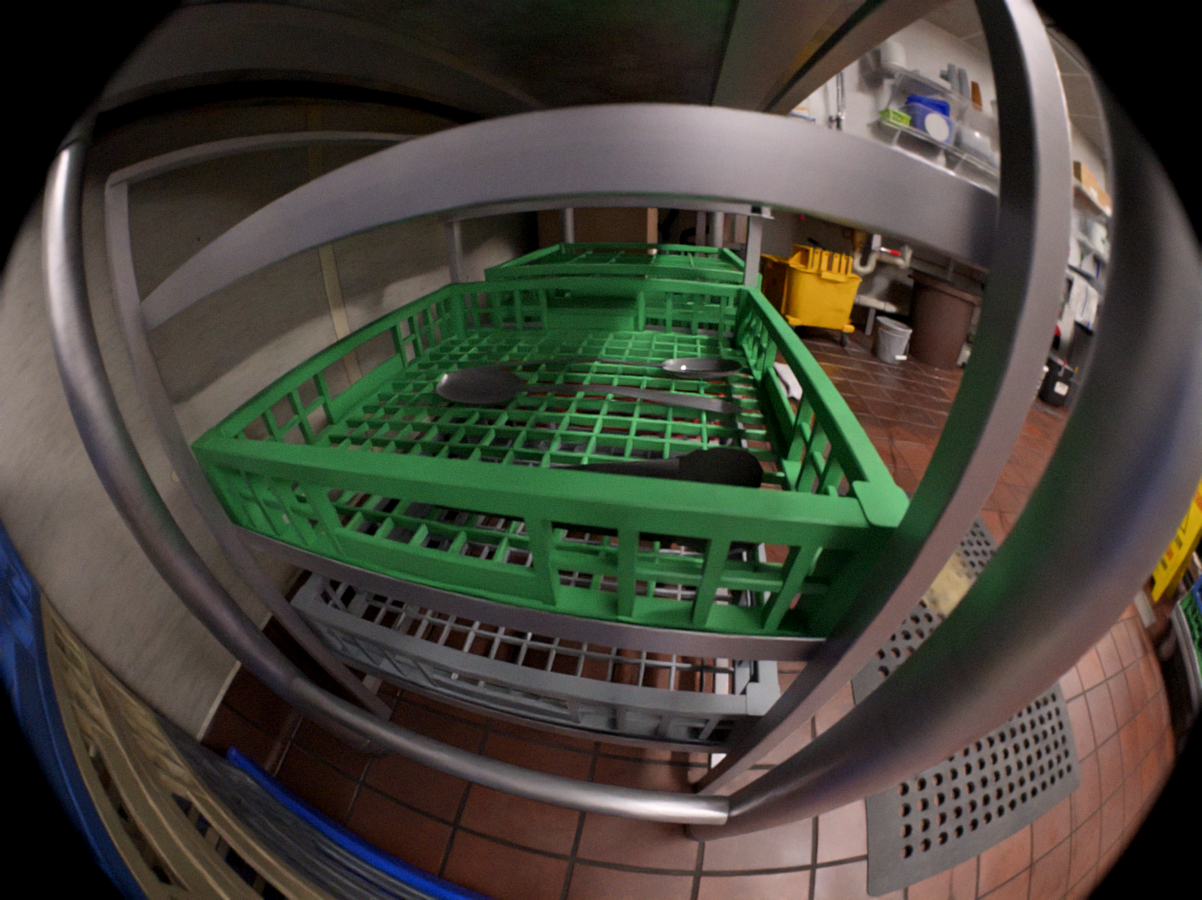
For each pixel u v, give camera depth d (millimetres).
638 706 283
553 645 418
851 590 165
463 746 465
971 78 797
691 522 157
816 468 254
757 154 72
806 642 185
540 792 238
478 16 216
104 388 98
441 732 479
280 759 381
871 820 326
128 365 191
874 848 289
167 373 253
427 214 100
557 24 265
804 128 65
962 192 59
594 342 575
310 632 348
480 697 353
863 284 2115
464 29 241
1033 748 286
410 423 388
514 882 311
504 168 84
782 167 73
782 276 1740
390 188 89
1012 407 75
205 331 298
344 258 520
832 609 176
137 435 220
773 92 459
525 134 78
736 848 343
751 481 274
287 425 321
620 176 83
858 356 1725
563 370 480
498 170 85
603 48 349
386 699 509
